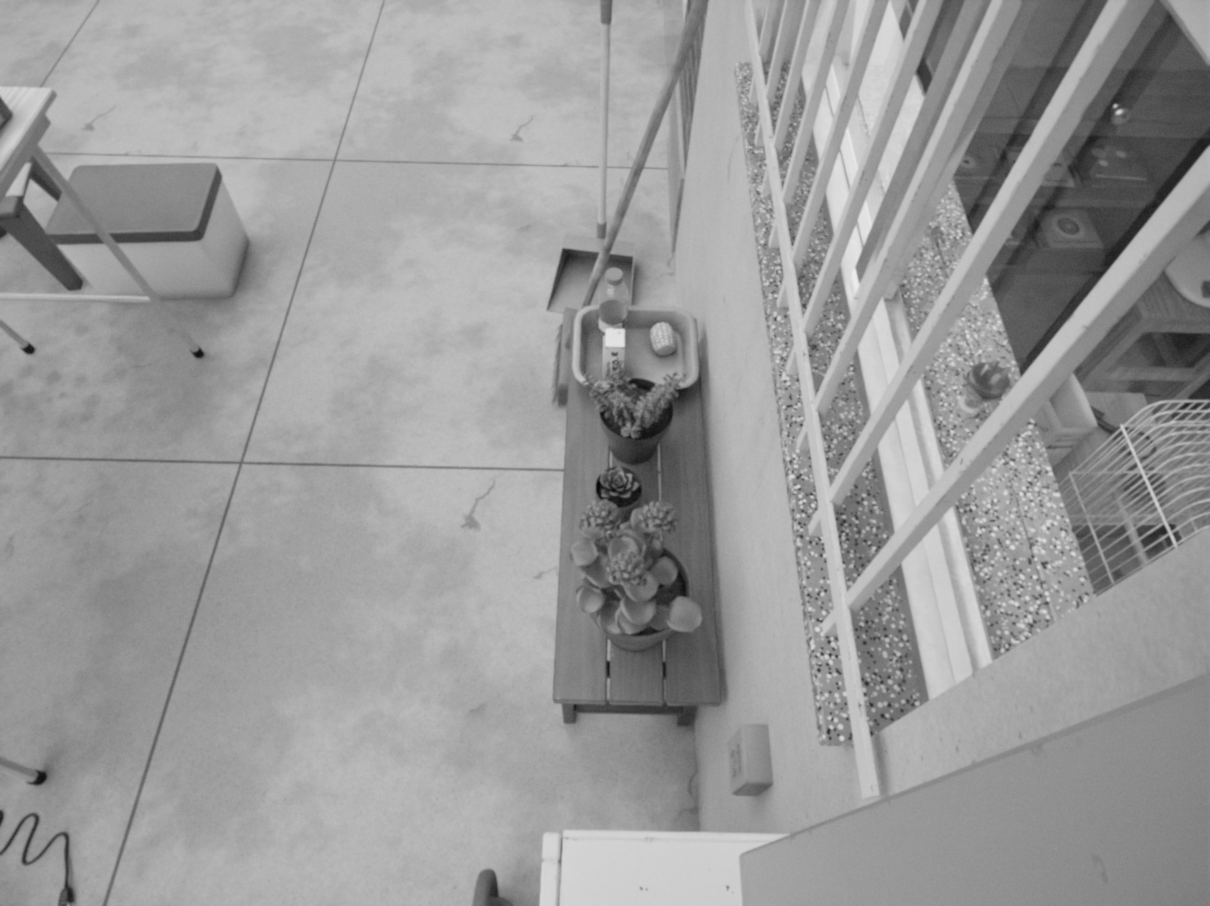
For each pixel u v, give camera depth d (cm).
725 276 139.9
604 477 133.3
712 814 140.8
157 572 179.2
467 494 191.5
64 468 193.5
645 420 133.1
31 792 154.0
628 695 125.0
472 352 215.4
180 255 208.7
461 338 218.0
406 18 304.0
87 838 149.9
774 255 94.8
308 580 178.8
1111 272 31.3
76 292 224.8
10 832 150.2
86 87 276.9
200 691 165.0
